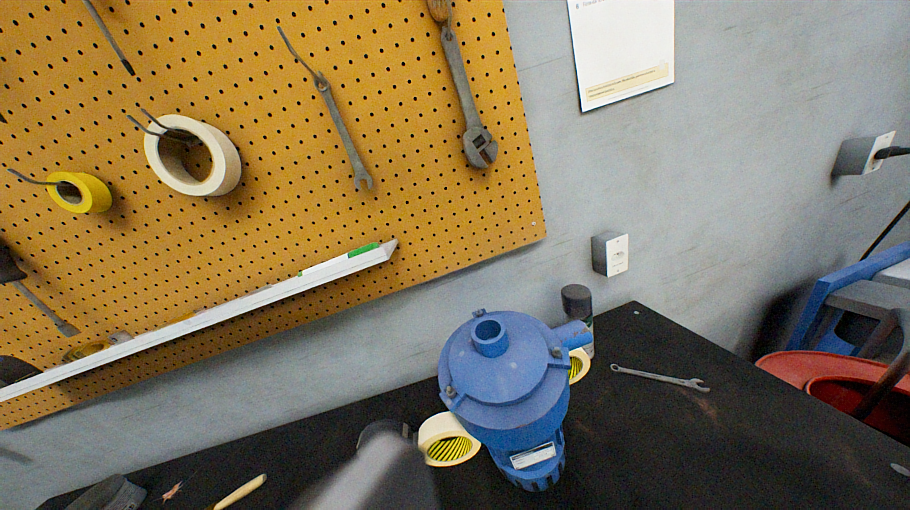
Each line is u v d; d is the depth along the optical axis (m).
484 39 0.277
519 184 0.355
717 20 0.319
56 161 0.257
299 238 0.339
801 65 0.363
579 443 0.299
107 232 0.295
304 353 0.446
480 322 0.247
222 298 0.357
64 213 0.279
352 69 0.270
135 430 0.466
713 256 0.506
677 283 0.521
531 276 0.450
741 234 0.493
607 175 0.392
